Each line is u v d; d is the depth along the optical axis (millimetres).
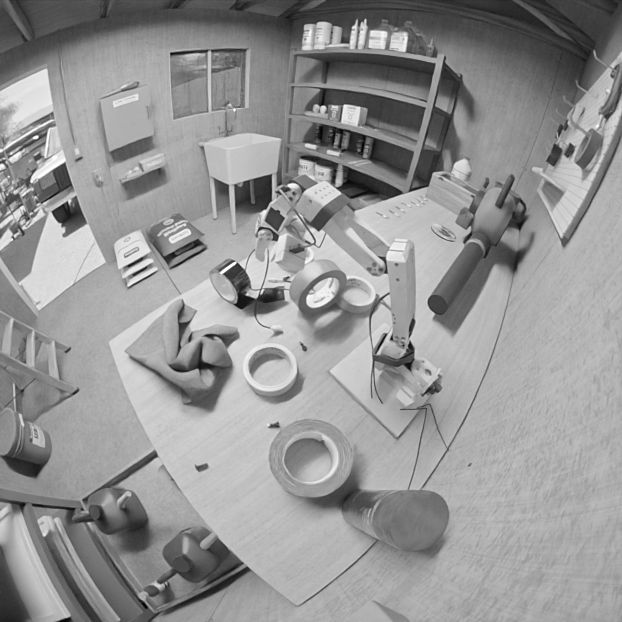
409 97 1010
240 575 475
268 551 243
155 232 1807
